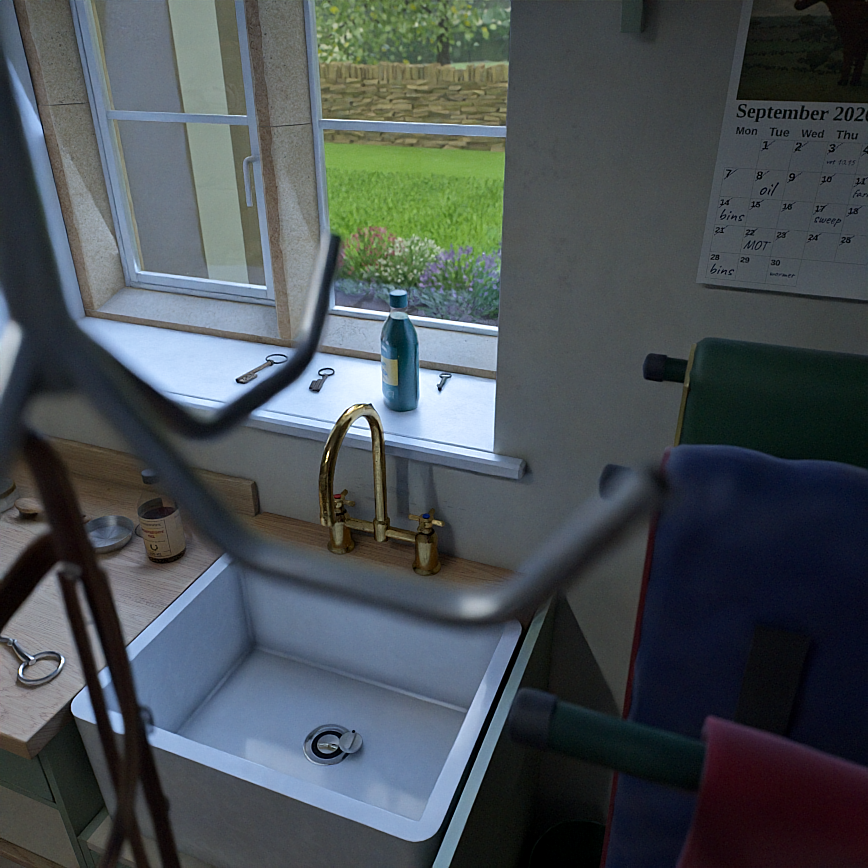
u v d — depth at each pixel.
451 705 1.434
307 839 1.045
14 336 0.179
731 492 0.596
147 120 1.739
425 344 1.666
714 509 0.600
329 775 1.303
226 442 1.552
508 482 1.340
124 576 1.417
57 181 1.794
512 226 1.133
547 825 1.718
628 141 1.022
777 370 0.817
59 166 1.772
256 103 1.520
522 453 1.303
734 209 0.996
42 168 1.760
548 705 0.430
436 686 1.429
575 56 1.000
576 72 1.008
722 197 0.995
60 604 1.348
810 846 0.375
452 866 0.944
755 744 0.393
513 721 0.430
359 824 0.979
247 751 1.347
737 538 0.597
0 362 0.179
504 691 1.169
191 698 1.405
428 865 0.987
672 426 1.181
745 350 0.838
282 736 1.375
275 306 1.832
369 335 1.712
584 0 0.968
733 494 0.595
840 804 0.371
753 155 0.962
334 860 1.044
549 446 1.277
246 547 0.192
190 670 1.388
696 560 0.617
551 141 1.058
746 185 0.979
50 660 1.229
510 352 1.226
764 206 0.981
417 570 1.404
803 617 0.598
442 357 1.637
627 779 0.740
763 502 0.589
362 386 1.566
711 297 1.073
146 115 1.732
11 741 1.100
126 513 1.601
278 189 1.589
